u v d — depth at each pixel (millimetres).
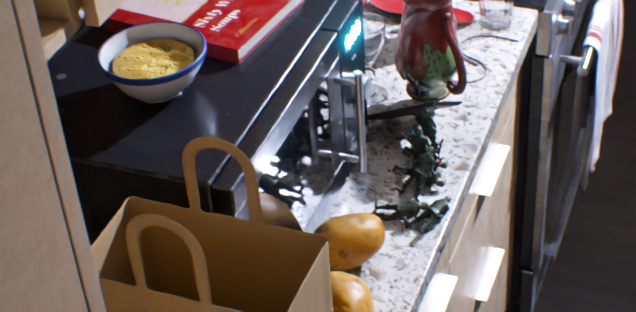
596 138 2733
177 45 1630
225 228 1411
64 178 771
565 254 3069
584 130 3168
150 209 1440
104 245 1398
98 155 1513
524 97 2449
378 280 1720
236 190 1454
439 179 1874
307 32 1723
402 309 1669
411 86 2022
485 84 2110
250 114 1564
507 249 2618
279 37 1717
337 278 1623
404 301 1682
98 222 1569
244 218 1495
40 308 768
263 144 1516
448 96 2087
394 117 2025
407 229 1807
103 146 1528
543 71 2398
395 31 2275
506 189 2466
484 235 2305
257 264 1429
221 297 1490
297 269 1408
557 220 2880
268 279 1438
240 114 1566
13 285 732
